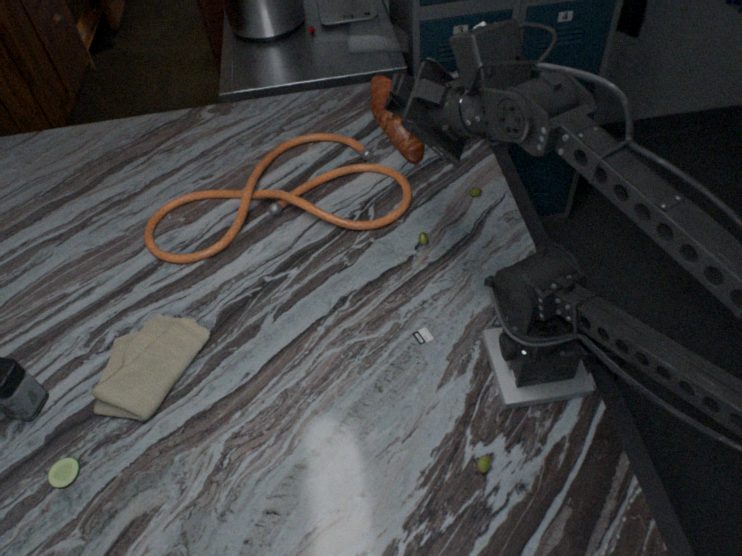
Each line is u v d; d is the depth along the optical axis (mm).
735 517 1510
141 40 3570
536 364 771
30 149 1329
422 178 1150
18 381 816
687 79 2378
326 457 789
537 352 741
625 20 1975
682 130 2571
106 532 744
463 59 630
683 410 1719
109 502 770
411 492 748
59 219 1158
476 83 627
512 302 743
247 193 1107
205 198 1155
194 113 1369
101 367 915
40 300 1019
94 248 1094
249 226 1099
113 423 848
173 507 759
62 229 1137
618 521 704
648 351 585
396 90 694
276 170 1203
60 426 851
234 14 1609
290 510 745
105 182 1224
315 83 1508
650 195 501
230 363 901
